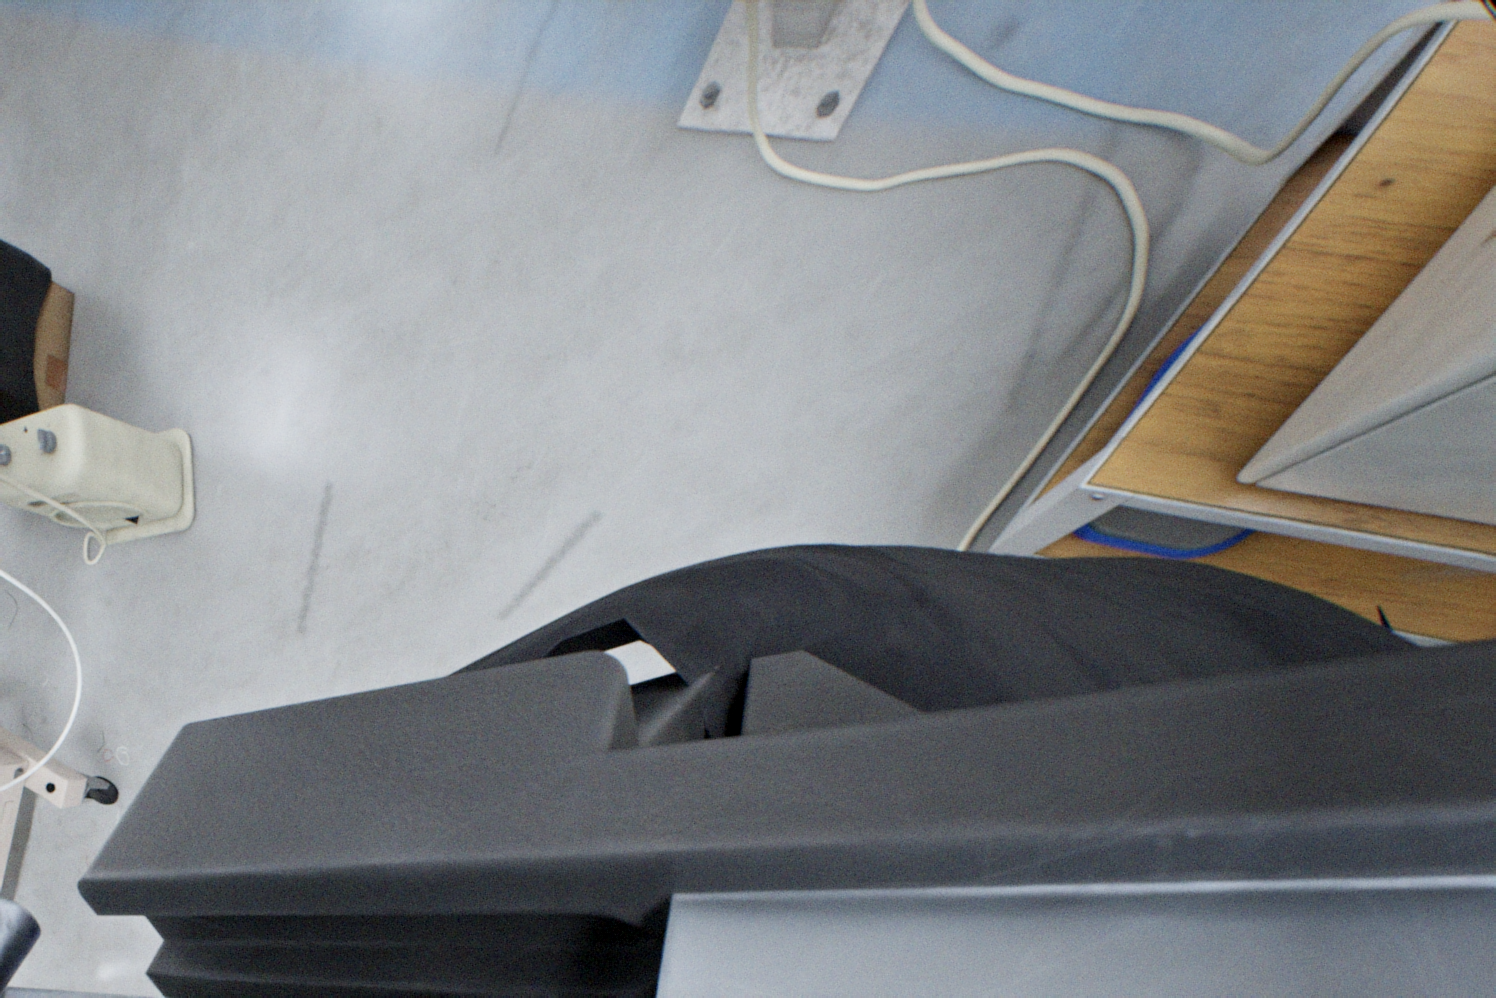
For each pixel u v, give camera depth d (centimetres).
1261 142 85.9
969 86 94.0
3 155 158.6
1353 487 58.2
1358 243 59.0
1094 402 93.8
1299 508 62.2
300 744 5.3
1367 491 58.2
